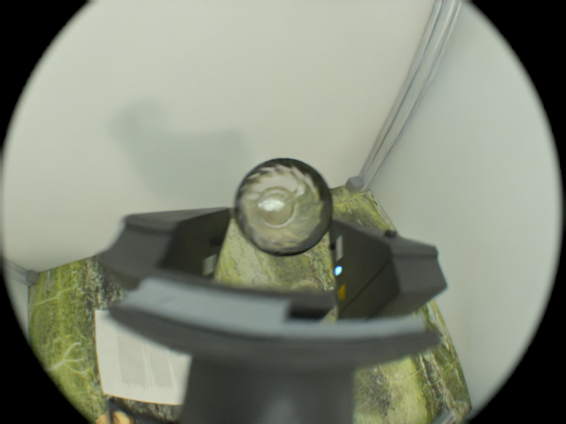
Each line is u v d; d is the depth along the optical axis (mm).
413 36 221
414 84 296
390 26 203
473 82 197
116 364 260
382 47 239
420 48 240
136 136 232
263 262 446
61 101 124
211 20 151
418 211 435
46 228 239
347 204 558
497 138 195
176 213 85
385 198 542
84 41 91
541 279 126
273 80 252
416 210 440
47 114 120
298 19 180
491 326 229
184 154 300
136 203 334
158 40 144
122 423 161
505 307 202
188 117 250
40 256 274
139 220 64
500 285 223
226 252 450
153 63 165
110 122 193
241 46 193
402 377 303
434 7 156
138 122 217
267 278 426
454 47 193
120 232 61
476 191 269
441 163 337
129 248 56
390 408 260
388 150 448
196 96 229
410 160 419
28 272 265
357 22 194
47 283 302
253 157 370
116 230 363
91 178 238
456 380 271
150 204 354
